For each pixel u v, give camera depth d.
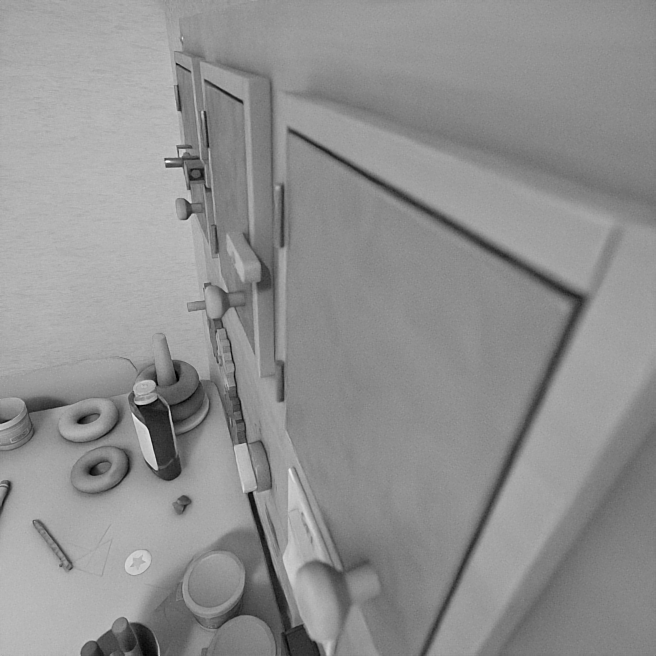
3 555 0.529
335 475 0.158
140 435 0.603
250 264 0.213
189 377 0.701
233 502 0.608
